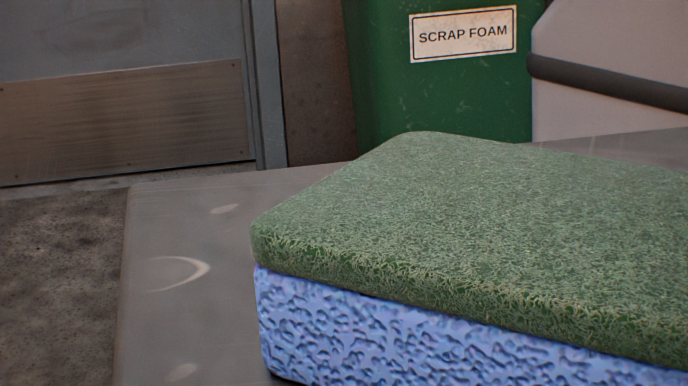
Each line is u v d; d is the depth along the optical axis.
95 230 2.551
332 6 2.593
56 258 2.425
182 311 0.260
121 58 2.735
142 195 0.328
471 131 2.202
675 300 0.183
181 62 2.759
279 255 0.216
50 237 2.530
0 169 2.791
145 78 2.760
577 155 0.245
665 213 0.214
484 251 0.204
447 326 0.200
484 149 0.252
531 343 0.191
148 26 2.716
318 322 0.216
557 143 0.346
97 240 2.500
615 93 1.277
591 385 0.187
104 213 2.640
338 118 2.691
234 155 2.861
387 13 2.080
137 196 0.327
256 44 2.587
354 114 2.476
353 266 0.207
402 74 2.131
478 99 2.178
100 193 2.757
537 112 1.383
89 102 2.762
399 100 2.151
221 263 0.283
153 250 0.292
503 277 0.194
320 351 0.219
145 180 2.819
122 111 2.781
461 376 0.202
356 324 0.211
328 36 2.617
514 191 0.229
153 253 0.291
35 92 2.734
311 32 2.608
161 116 2.799
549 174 0.236
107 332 2.109
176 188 0.331
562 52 1.326
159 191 0.330
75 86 2.743
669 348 0.176
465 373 0.201
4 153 2.778
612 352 0.182
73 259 2.415
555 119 1.364
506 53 2.150
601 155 0.335
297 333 0.221
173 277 0.277
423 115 2.172
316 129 2.693
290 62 2.627
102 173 2.833
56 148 2.792
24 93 2.731
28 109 2.747
